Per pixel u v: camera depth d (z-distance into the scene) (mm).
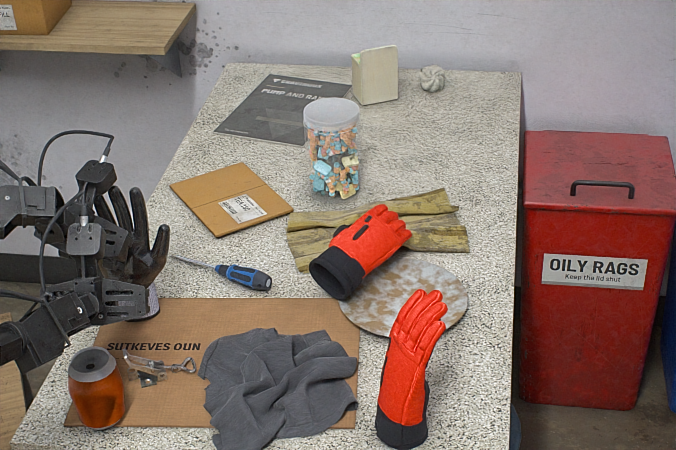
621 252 2254
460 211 1934
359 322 1650
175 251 1863
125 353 1536
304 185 2033
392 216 1787
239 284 1774
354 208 1944
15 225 1451
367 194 1996
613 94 2438
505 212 1925
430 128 2204
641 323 2358
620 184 2188
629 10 2321
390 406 1418
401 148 2139
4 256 3017
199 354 1619
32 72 2662
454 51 2443
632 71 2399
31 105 2718
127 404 1532
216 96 2370
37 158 2809
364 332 1655
